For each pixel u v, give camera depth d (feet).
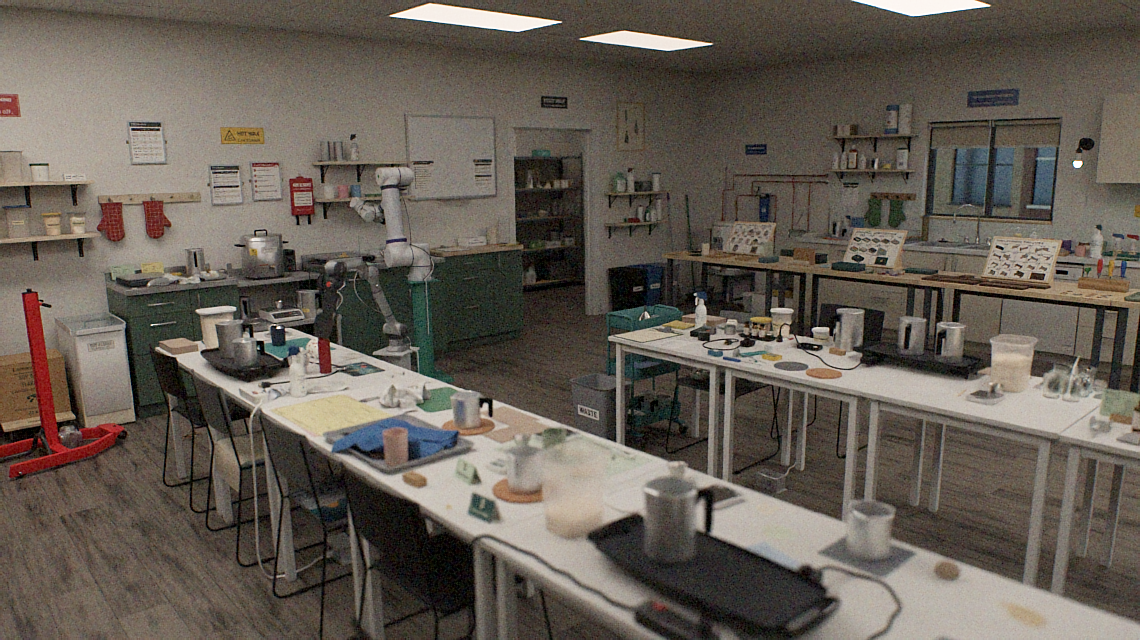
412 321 22.021
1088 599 9.943
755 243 23.182
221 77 19.672
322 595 9.023
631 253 30.329
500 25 20.228
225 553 11.489
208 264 20.059
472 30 21.169
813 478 14.027
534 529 6.786
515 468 7.386
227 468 11.342
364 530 7.668
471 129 24.729
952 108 24.447
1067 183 22.352
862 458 14.937
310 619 9.787
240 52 19.886
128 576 10.824
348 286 20.596
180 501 13.309
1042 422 9.345
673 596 5.699
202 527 12.332
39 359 14.892
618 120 28.821
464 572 7.960
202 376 11.949
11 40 16.678
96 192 18.198
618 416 14.613
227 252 20.389
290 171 21.186
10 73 16.755
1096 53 21.337
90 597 10.276
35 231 17.494
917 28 21.211
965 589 5.710
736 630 4.801
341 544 11.209
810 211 28.693
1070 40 21.760
